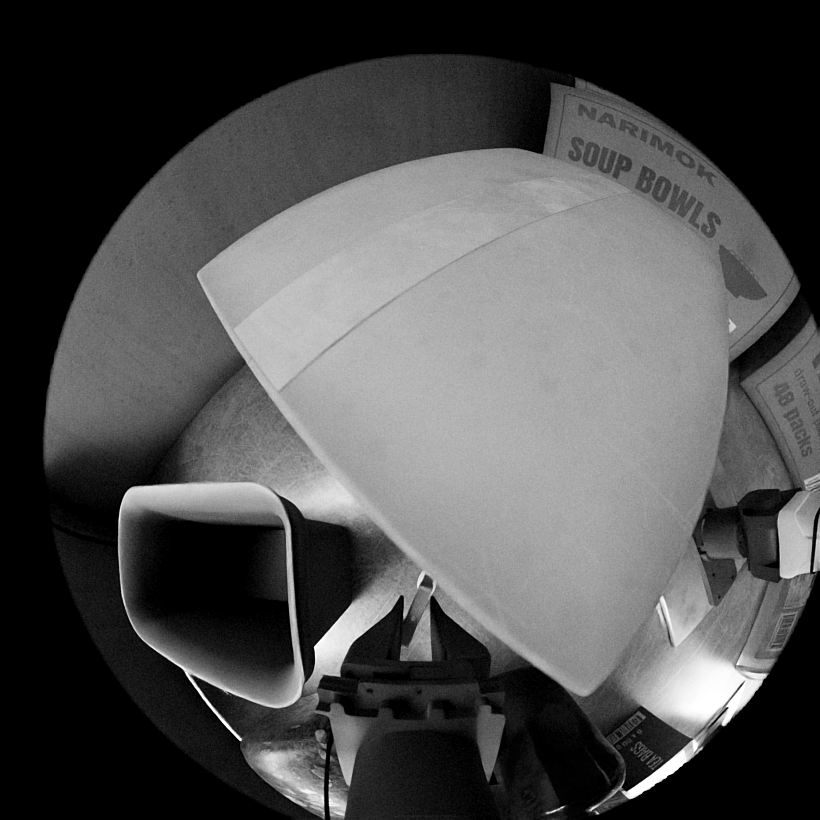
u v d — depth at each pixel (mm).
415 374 65
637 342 69
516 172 130
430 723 68
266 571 225
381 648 100
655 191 175
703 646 171
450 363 66
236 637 126
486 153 158
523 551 51
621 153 155
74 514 108
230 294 86
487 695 77
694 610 186
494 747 66
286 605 206
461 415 61
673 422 59
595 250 88
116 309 106
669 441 58
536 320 71
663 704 151
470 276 79
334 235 94
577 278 79
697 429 59
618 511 53
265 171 141
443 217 95
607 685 178
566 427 60
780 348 167
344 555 217
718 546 172
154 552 135
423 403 63
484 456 58
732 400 283
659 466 56
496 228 91
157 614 111
